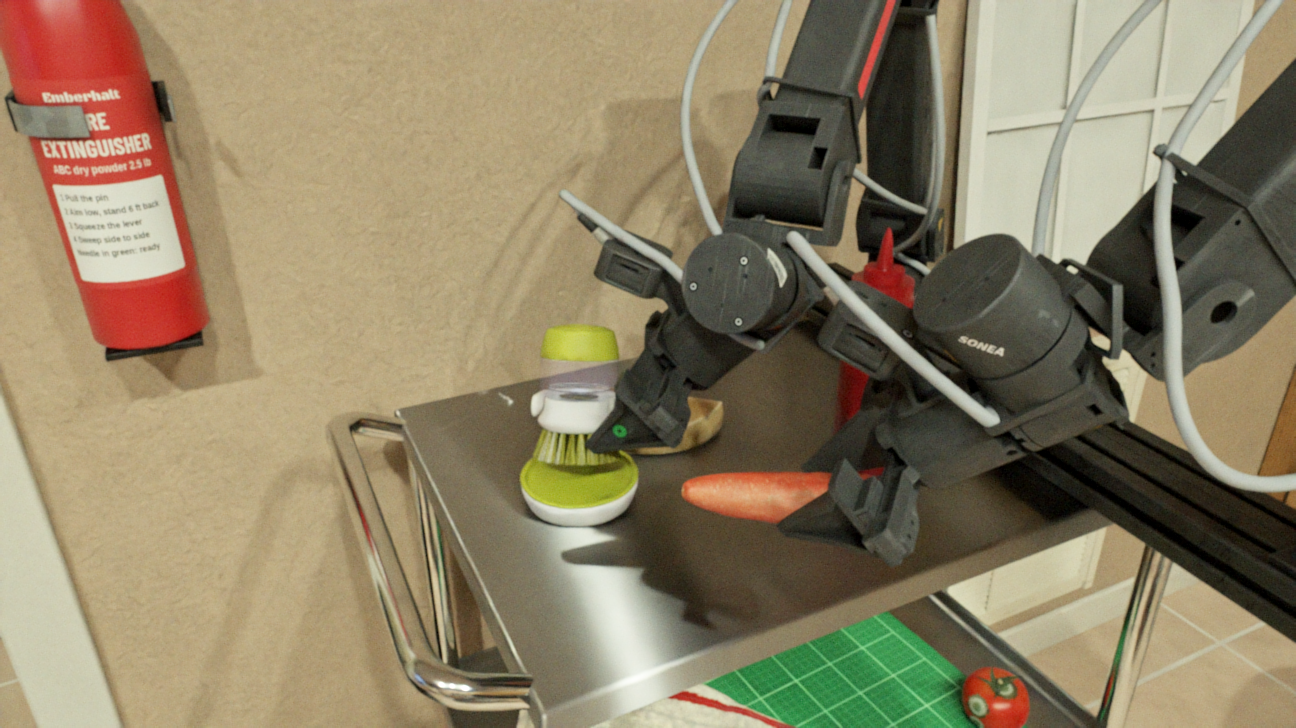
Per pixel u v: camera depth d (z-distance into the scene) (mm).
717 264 545
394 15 794
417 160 851
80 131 642
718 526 688
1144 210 461
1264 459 1847
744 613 600
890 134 809
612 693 544
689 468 762
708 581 629
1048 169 530
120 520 859
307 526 949
